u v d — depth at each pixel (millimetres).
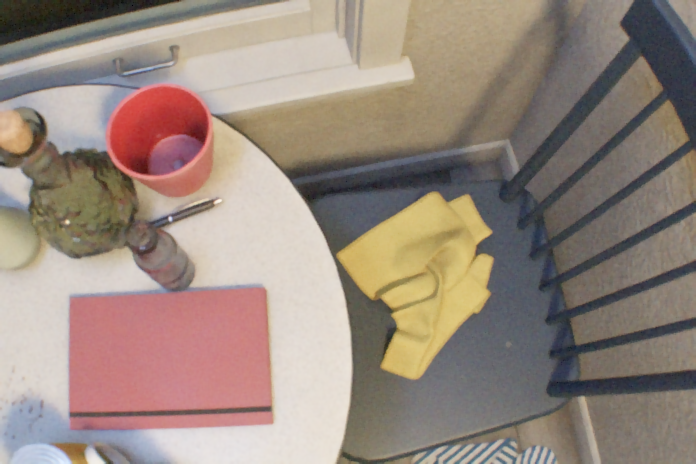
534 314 971
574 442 1344
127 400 641
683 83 618
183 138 730
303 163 1351
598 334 1170
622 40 877
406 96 1158
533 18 979
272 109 1010
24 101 755
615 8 872
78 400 640
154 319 666
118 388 645
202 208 705
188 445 641
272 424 647
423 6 899
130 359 653
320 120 1180
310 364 666
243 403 642
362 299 978
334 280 692
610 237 1054
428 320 937
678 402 907
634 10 643
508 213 1017
